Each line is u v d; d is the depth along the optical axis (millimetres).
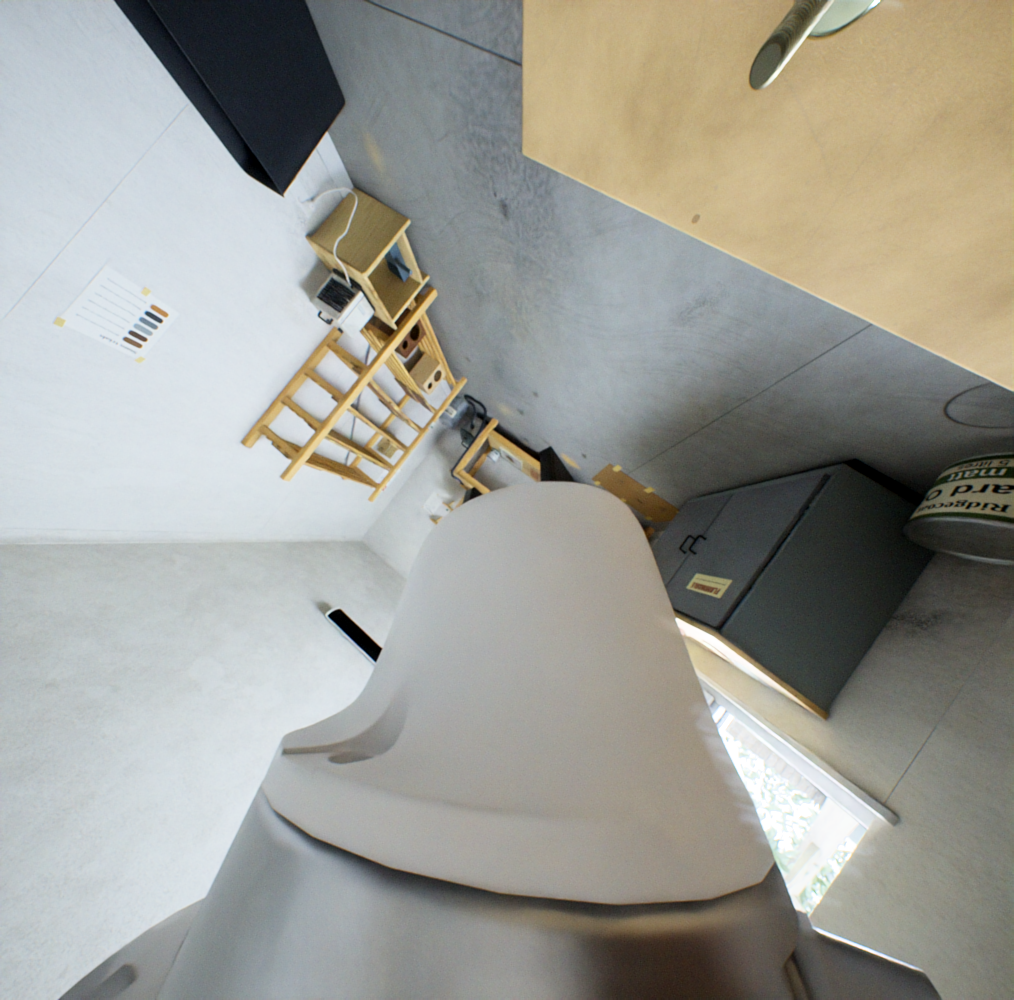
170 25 684
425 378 2323
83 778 790
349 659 1800
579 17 140
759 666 844
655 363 1098
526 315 1346
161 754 924
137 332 1104
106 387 1127
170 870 757
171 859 772
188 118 919
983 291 131
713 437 1228
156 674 1093
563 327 1255
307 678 1497
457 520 60
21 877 629
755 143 138
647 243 780
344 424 2265
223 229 1124
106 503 1350
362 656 1898
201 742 1012
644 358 1112
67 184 828
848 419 825
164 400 1293
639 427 1513
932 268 135
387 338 1665
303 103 930
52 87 738
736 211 161
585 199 787
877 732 714
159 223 995
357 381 1642
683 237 718
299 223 1298
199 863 795
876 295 153
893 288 148
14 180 768
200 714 1077
